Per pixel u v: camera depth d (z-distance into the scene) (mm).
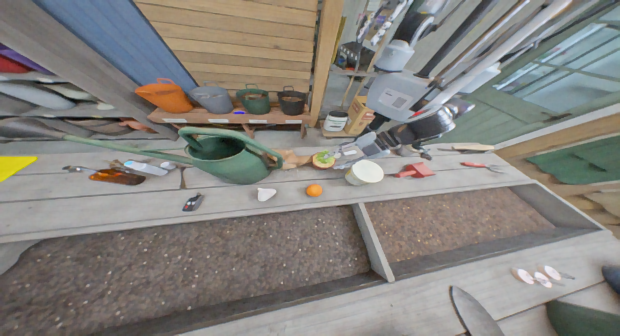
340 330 284
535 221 622
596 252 461
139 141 1539
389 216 552
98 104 1229
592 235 492
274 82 1419
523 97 1285
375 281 351
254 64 1229
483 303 339
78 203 386
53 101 1070
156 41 1005
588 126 985
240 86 1420
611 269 413
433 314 316
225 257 389
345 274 391
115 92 1072
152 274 347
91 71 949
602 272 420
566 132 1066
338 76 4023
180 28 950
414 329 297
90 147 1413
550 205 621
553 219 617
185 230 422
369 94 777
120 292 321
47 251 355
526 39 324
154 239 400
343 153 621
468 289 355
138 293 325
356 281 361
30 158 458
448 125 220
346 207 532
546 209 632
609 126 920
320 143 1872
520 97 1298
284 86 1356
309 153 626
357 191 518
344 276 388
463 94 509
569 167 1038
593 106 986
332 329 284
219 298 337
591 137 981
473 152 759
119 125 1391
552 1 195
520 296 357
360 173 449
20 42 701
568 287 383
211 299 335
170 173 481
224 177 383
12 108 1022
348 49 3779
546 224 612
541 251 432
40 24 763
